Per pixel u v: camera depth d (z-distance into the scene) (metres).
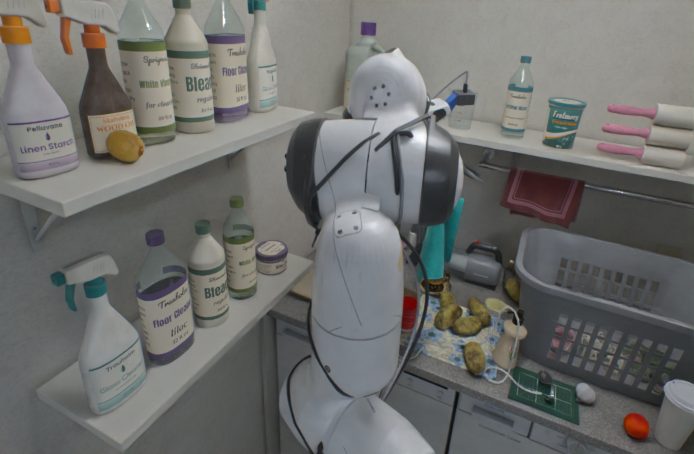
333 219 0.448
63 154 0.618
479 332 1.380
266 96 1.028
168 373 0.853
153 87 0.728
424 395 1.364
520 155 1.577
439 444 1.407
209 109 0.850
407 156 0.458
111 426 0.742
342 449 0.528
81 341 0.878
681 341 1.046
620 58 1.346
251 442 1.636
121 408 0.775
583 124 1.453
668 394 1.013
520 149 1.316
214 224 1.184
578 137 1.460
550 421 1.101
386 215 0.469
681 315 1.306
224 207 1.208
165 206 1.010
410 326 1.347
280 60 1.311
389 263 0.433
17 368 0.770
